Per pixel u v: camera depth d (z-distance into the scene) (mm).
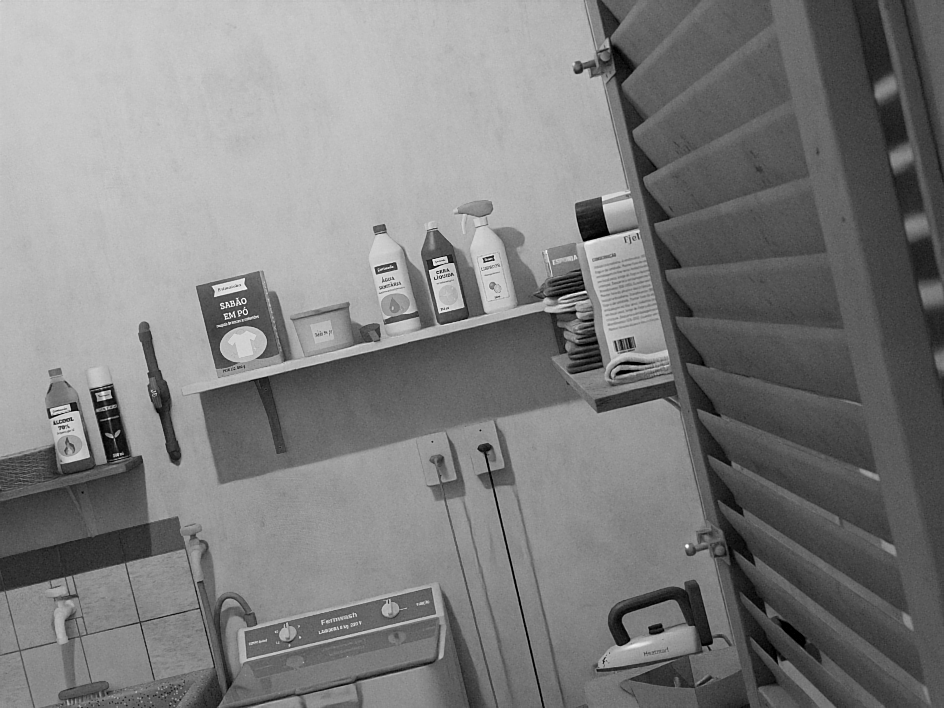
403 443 4052
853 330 1110
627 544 4062
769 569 3136
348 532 4061
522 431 4050
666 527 4060
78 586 4059
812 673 1649
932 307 1577
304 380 4046
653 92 1754
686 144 1665
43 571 4057
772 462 1587
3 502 4060
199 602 4069
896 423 1059
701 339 1810
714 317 1771
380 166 4023
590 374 2578
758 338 1471
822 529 1388
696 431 1924
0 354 4044
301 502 4058
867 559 1267
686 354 1918
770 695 1887
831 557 1471
